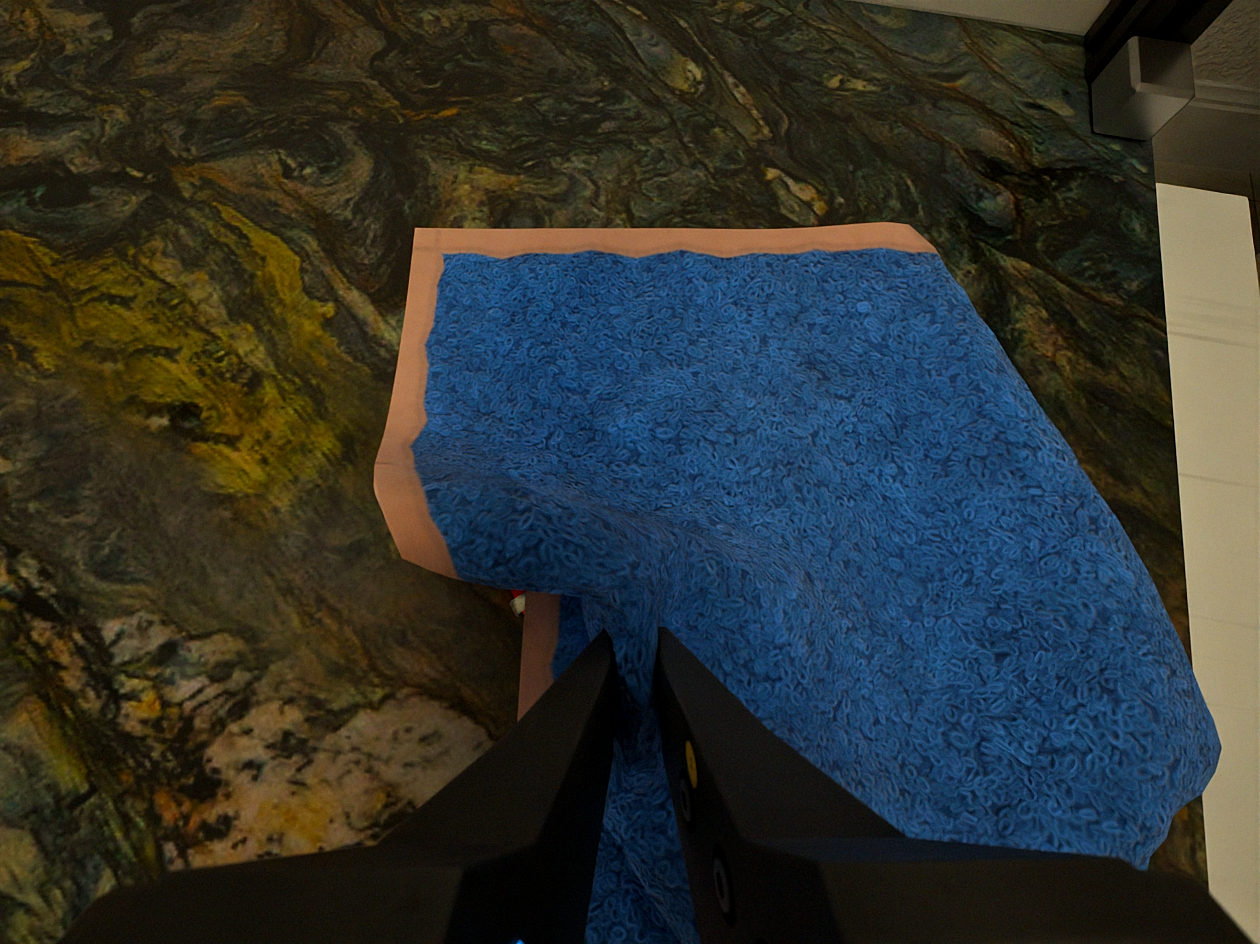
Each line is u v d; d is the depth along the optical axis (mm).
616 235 181
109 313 175
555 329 173
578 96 199
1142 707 126
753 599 132
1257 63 946
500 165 192
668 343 172
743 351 171
